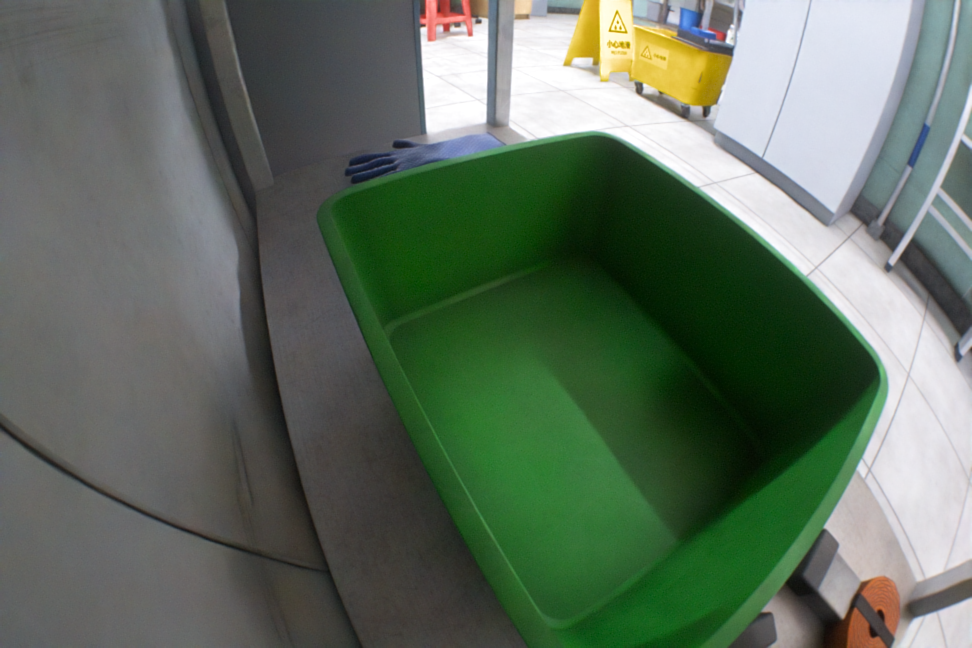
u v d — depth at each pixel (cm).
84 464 10.8
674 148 111.8
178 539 15.6
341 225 30.0
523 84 148.8
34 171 10.3
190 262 34.1
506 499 28.9
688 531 25.8
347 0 54.4
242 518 25.1
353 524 27.7
